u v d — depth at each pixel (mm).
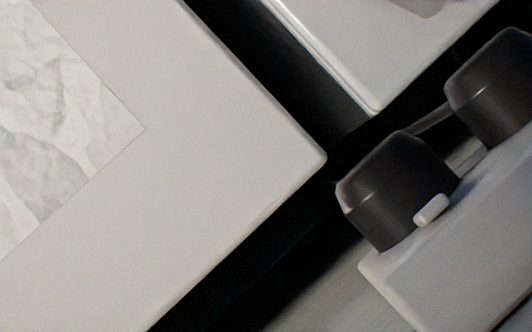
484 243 298
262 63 904
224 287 1419
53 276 573
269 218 1423
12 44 578
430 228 312
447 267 298
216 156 576
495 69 335
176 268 573
